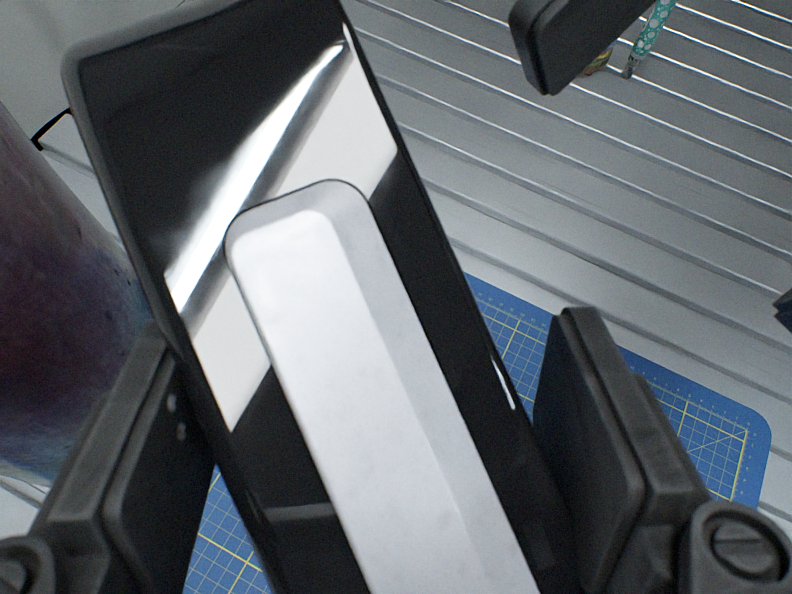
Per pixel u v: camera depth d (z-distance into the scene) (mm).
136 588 77
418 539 86
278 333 86
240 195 91
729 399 462
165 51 94
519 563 90
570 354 93
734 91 617
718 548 67
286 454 88
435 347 92
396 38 615
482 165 557
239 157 91
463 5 645
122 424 77
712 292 507
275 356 86
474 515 88
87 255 215
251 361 88
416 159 546
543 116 582
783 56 647
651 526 74
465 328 93
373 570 85
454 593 86
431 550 86
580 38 115
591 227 527
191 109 92
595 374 87
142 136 91
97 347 229
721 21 666
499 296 487
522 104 595
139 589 78
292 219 88
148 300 89
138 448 75
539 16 103
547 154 571
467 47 628
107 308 230
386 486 86
